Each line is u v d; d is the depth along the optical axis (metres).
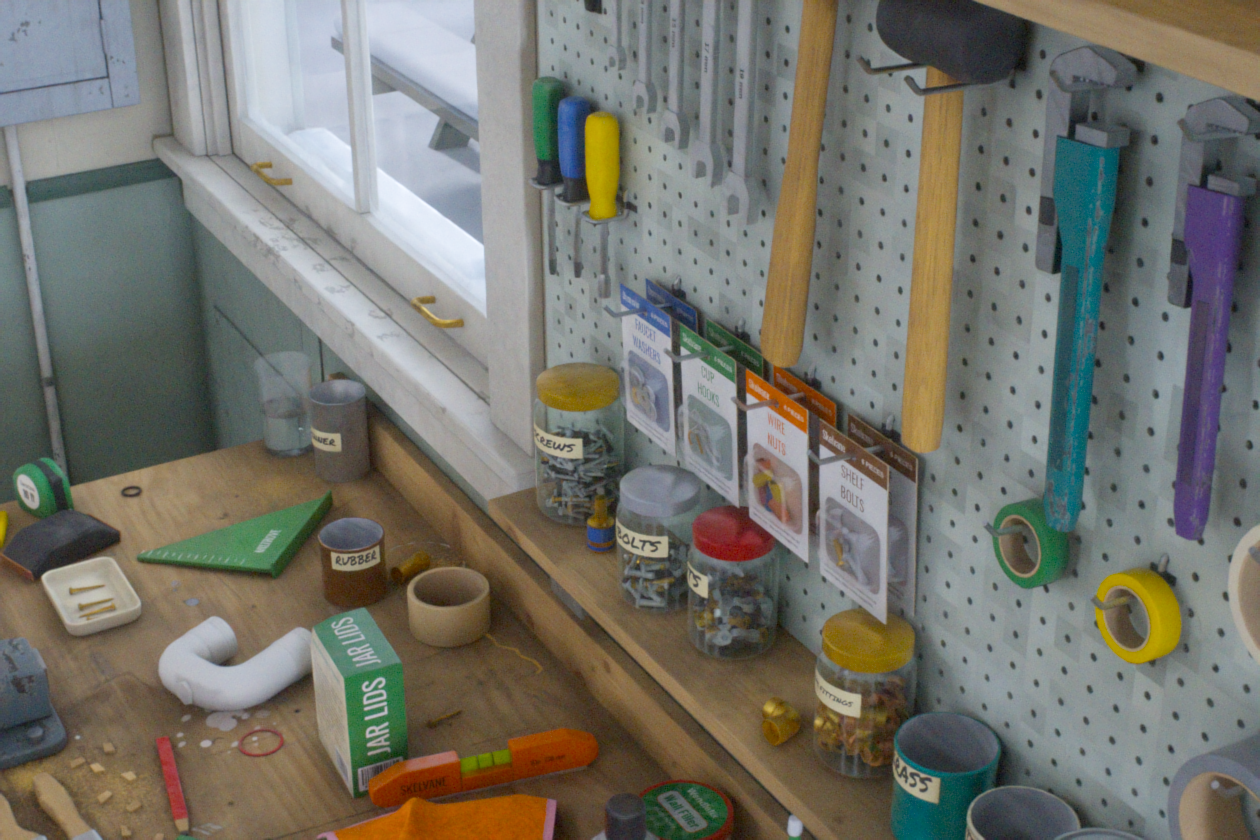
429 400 2.192
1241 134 1.050
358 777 1.884
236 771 1.934
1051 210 1.170
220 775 1.928
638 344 1.693
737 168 1.498
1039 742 1.362
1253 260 1.083
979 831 1.352
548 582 2.114
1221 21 0.815
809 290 1.493
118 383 3.144
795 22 1.428
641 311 1.660
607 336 1.818
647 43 1.586
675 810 1.779
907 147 1.342
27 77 2.785
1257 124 1.034
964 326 1.330
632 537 1.654
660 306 1.669
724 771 1.814
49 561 2.261
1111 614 1.225
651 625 1.670
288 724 2.004
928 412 1.320
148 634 2.157
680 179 1.630
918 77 1.313
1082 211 1.145
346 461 2.454
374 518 2.383
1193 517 1.117
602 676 2.011
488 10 1.895
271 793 1.902
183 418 3.226
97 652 2.125
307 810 1.878
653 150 1.660
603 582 1.733
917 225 1.276
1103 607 1.186
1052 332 1.250
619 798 1.586
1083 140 1.136
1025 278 1.261
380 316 2.384
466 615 2.116
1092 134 1.129
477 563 2.255
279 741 1.978
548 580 2.118
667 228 1.669
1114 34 0.840
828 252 1.458
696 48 1.560
